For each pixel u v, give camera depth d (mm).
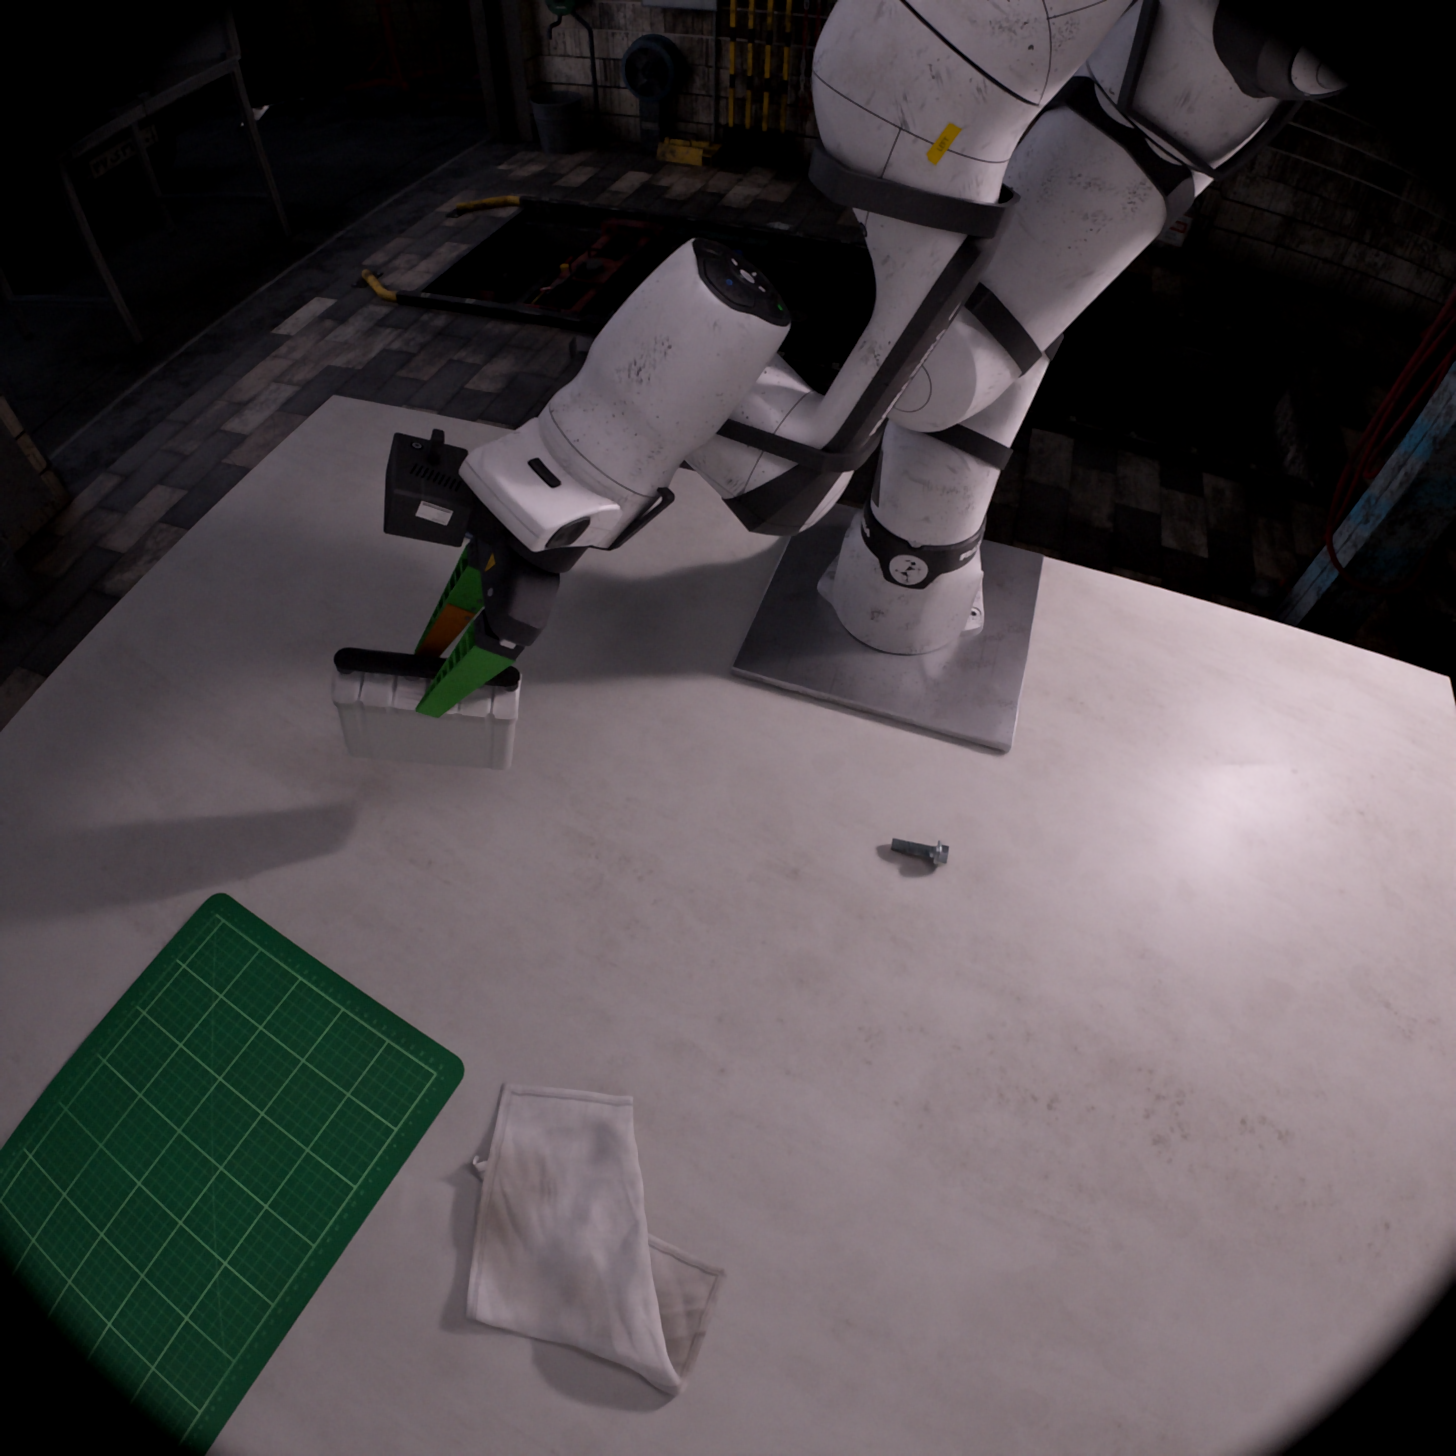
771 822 731
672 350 407
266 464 1019
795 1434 471
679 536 946
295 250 3274
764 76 3561
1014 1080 606
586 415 437
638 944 663
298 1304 500
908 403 544
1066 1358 496
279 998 624
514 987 640
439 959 651
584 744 775
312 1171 551
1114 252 470
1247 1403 469
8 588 1970
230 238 3390
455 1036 616
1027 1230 545
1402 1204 541
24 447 2071
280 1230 527
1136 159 407
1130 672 843
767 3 3278
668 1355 497
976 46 295
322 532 941
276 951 646
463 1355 492
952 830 730
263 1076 588
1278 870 711
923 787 755
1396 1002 638
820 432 484
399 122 4320
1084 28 288
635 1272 513
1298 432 2783
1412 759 787
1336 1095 594
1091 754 781
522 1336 501
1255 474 2415
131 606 870
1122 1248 536
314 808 728
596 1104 588
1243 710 818
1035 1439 467
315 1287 507
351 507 968
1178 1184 560
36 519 2186
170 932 653
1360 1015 632
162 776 742
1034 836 728
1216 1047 619
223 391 2619
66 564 2125
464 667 529
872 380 445
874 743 783
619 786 749
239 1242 520
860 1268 531
